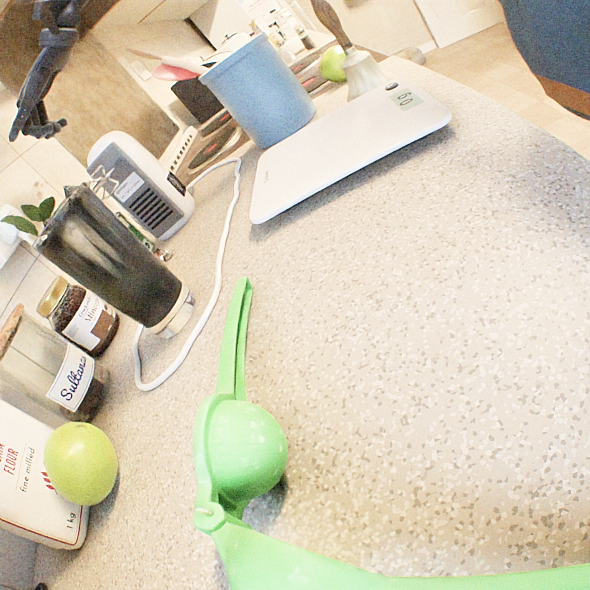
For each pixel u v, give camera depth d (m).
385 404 0.164
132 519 0.206
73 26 0.335
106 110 0.747
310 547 0.135
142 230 0.664
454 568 0.095
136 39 1.084
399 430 0.151
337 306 0.226
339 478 0.152
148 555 0.177
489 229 0.187
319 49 0.937
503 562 0.085
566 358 0.119
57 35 0.320
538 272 0.151
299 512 0.151
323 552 0.130
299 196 0.311
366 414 0.167
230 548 0.099
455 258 0.191
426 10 2.472
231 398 0.175
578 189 0.158
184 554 0.165
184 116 1.171
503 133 0.227
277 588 0.079
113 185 0.442
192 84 1.030
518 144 0.210
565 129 1.273
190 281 0.377
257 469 0.138
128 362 0.353
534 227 0.167
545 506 0.090
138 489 0.223
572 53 0.204
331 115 0.399
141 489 0.221
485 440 0.123
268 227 0.346
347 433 0.166
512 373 0.133
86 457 0.208
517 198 0.186
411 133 0.268
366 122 0.330
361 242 0.250
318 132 0.384
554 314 0.134
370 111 0.343
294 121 0.470
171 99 1.135
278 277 0.284
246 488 0.137
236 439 0.141
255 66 0.411
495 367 0.140
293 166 0.360
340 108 0.398
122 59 0.926
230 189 0.487
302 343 0.224
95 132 0.679
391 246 0.229
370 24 2.734
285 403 0.201
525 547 0.084
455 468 0.124
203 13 1.863
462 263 0.186
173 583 0.153
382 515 0.128
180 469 0.214
